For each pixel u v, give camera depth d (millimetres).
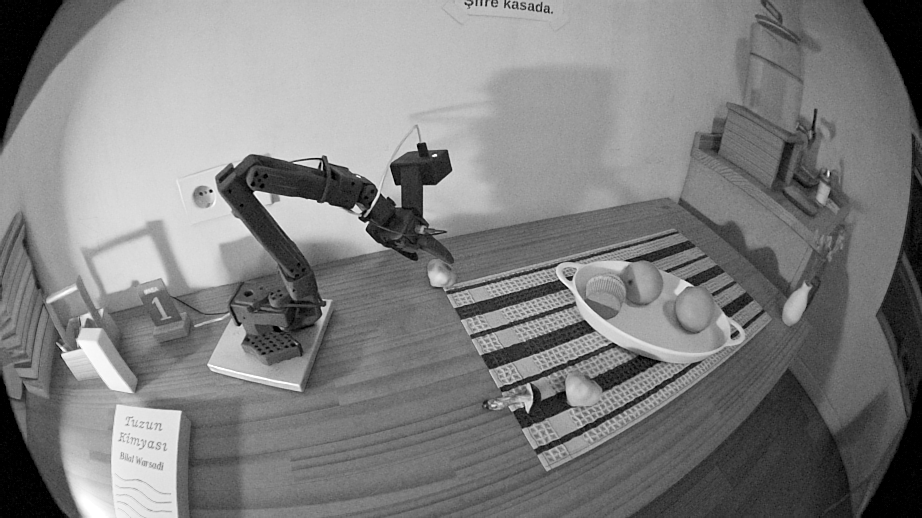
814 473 692
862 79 411
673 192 895
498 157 640
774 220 627
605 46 575
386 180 586
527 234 711
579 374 412
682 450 353
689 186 873
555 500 322
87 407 281
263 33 376
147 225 440
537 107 608
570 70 584
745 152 706
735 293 581
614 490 324
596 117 664
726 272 638
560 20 518
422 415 407
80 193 327
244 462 325
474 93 553
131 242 436
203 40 337
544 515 308
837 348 912
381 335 502
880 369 508
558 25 523
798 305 473
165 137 387
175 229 471
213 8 315
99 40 202
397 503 317
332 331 502
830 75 670
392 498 321
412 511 311
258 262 573
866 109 484
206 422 354
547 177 706
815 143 938
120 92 298
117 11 195
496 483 341
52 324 329
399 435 384
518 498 326
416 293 572
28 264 227
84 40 164
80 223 351
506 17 490
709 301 465
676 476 325
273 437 360
